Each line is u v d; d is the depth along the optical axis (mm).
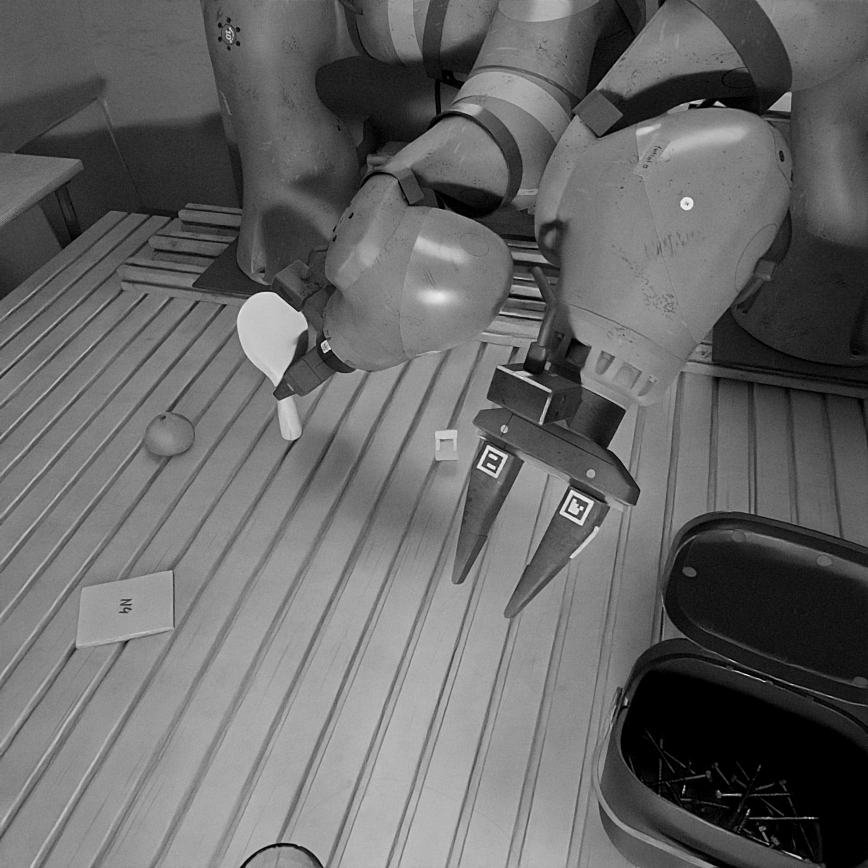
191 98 2301
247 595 862
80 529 921
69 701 758
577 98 792
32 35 2057
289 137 1078
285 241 1177
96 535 914
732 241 497
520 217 1897
